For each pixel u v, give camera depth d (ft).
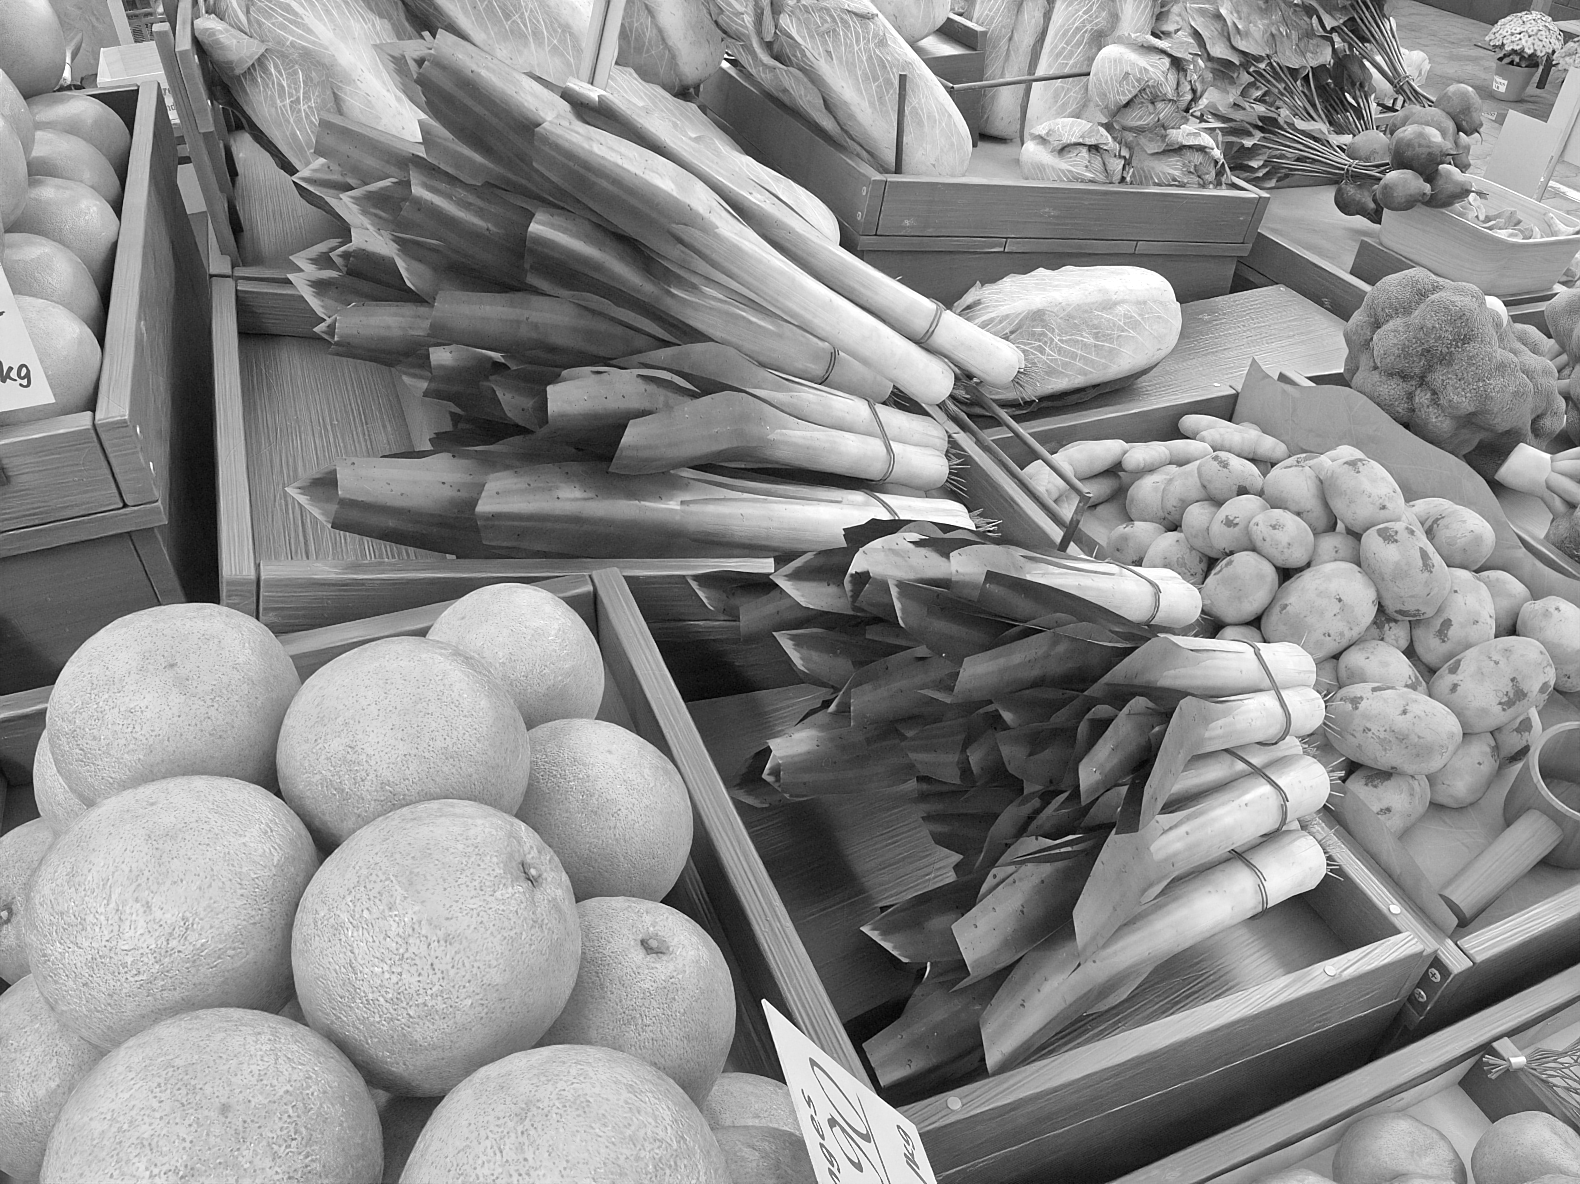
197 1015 0.914
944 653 1.770
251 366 2.825
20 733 1.848
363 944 0.965
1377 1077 2.013
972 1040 1.782
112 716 1.172
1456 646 2.672
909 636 2.100
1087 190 3.989
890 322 3.014
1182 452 3.486
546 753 1.399
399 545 2.376
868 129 3.814
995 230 3.943
